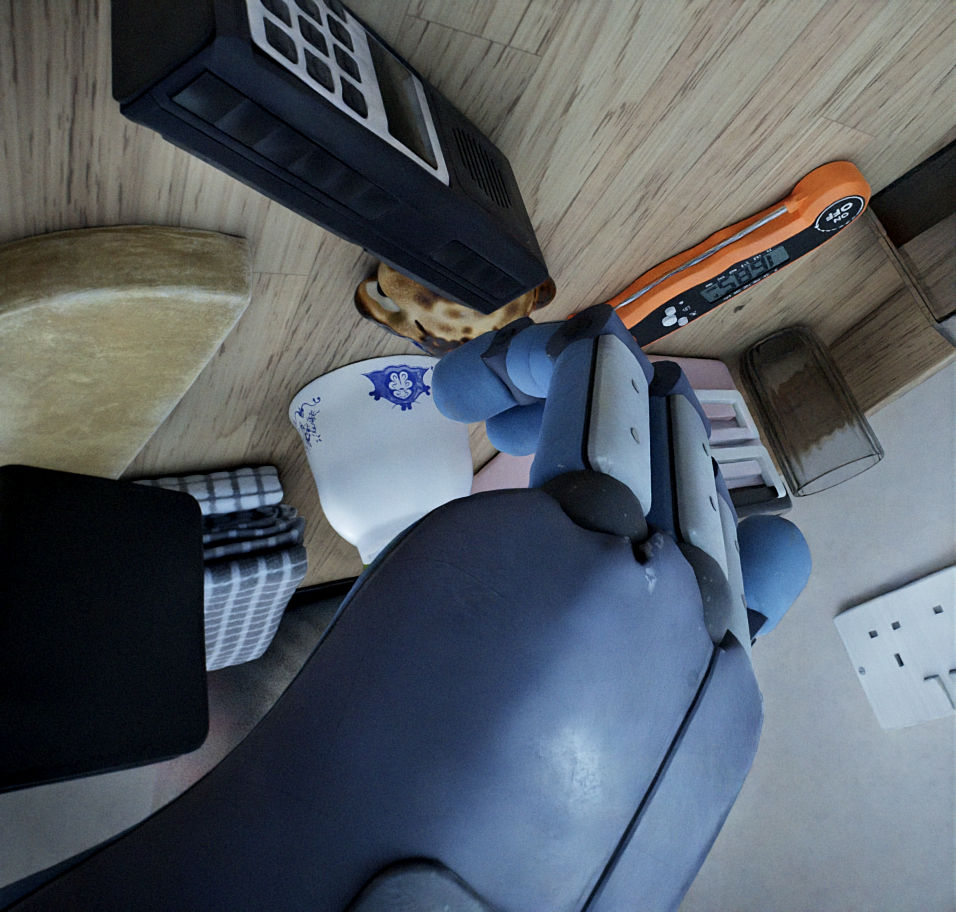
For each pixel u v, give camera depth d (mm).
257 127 127
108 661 234
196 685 258
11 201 183
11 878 718
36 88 161
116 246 196
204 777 56
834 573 544
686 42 222
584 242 296
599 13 201
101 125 174
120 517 260
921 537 489
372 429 301
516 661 58
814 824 555
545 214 271
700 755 73
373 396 307
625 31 210
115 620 242
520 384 117
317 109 132
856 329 509
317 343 287
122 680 235
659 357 418
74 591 234
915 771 489
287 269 244
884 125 303
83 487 252
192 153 129
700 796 73
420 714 55
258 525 345
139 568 258
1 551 220
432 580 61
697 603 76
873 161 325
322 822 50
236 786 52
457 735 55
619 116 240
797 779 569
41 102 164
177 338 213
